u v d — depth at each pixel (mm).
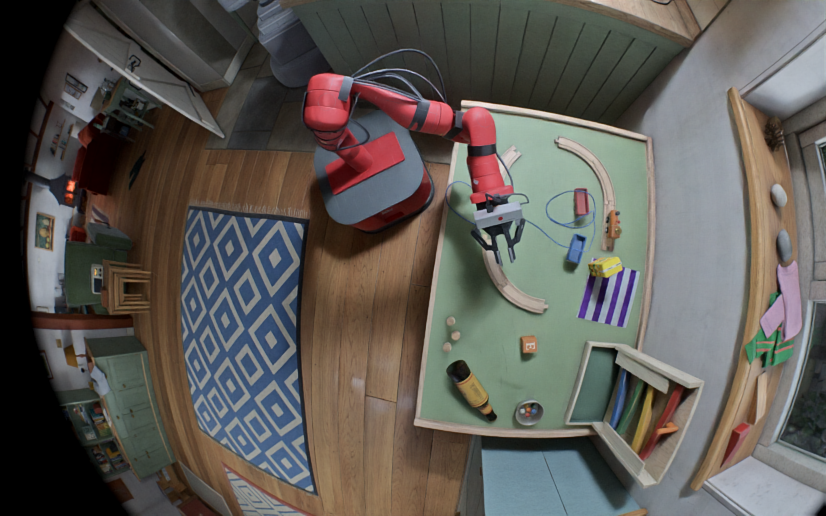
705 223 542
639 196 804
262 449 1086
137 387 841
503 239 782
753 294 334
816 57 150
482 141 559
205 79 1404
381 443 1152
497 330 740
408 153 1103
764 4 221
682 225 640
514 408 697
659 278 716
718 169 500
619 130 824
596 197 803
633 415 529
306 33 1227
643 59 708
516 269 768
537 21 679
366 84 427
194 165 1438
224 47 1330
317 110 399
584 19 622
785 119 360
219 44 1263
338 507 1028
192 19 879
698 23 480
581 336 733
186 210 1377
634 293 752
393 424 1177
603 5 537
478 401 645
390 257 1330
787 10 162
